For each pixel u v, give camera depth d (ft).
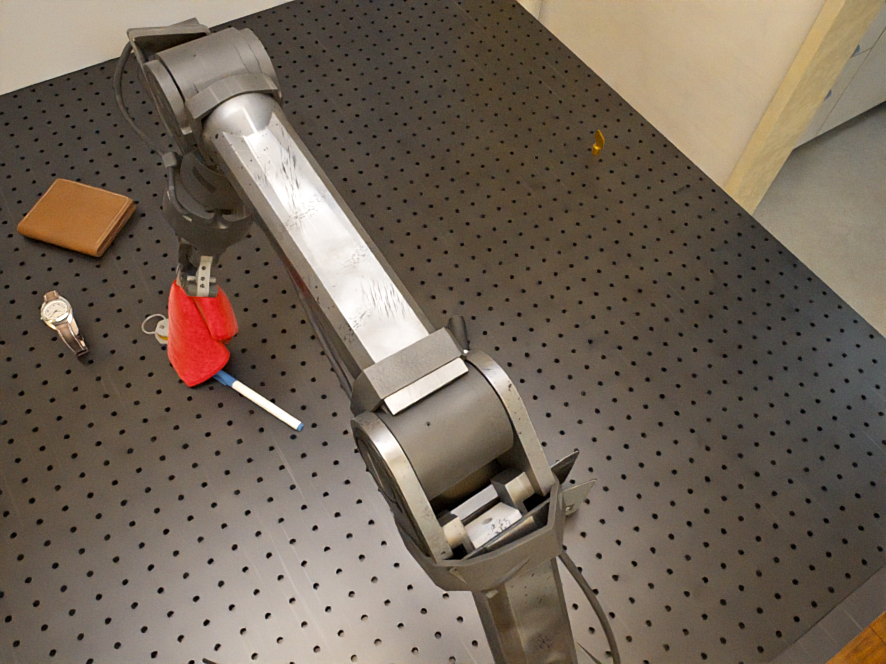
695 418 2.632
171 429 2.512
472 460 1.244
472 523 1.354
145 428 2.509
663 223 3.126
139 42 1.655
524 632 1.335
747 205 5.377
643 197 3.201
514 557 1.210
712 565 2.351
